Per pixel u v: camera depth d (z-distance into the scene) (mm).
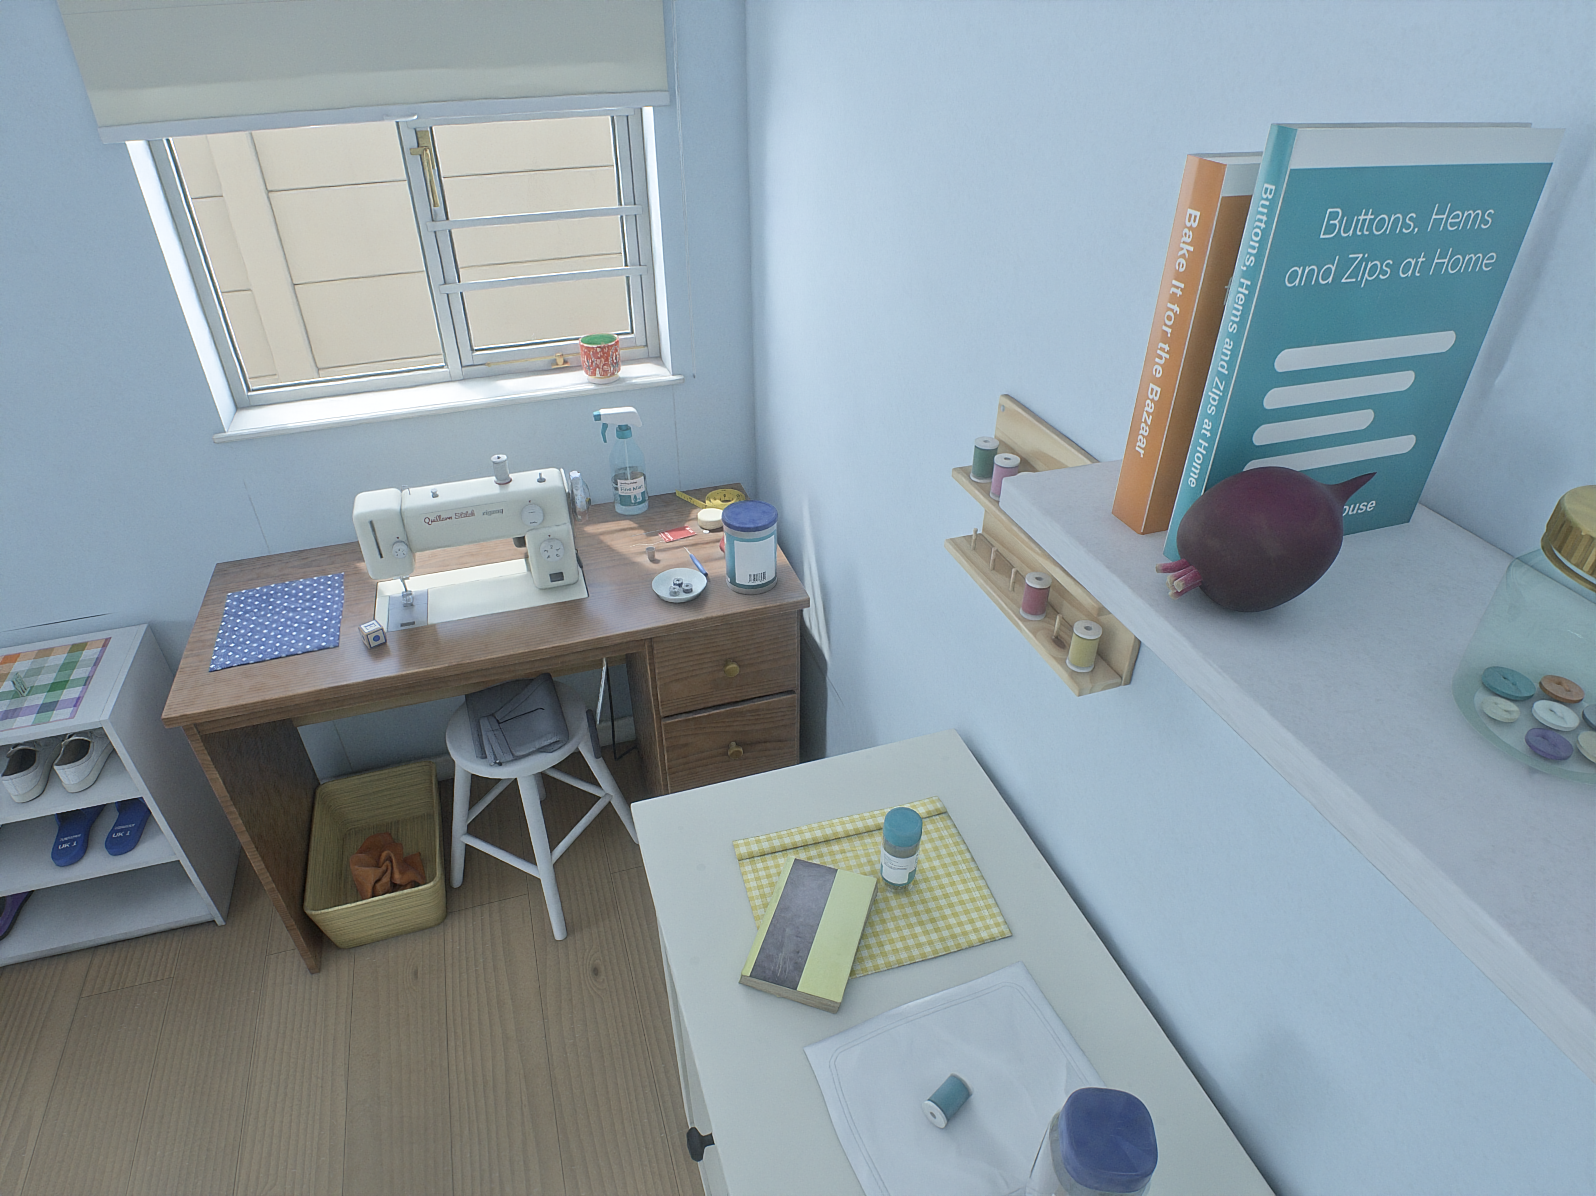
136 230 1538
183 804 1913
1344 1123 713
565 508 1679
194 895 2017
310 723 2085
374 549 1598
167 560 1864
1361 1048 684
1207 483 469
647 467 2097
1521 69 455
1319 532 419
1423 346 465
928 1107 832
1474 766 372
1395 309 445
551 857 1937
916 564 1361
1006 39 896
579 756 2459
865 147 1263
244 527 1879
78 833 1890
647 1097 1703
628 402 1998
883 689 1599
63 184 1467
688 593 1738
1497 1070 572
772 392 1933
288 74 1475
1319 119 579
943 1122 823
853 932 990
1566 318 460
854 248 1368
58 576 1809
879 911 1035
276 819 1832
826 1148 822
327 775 2280
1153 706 869
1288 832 725
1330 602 471
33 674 1759
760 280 1869
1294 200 392
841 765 1228
